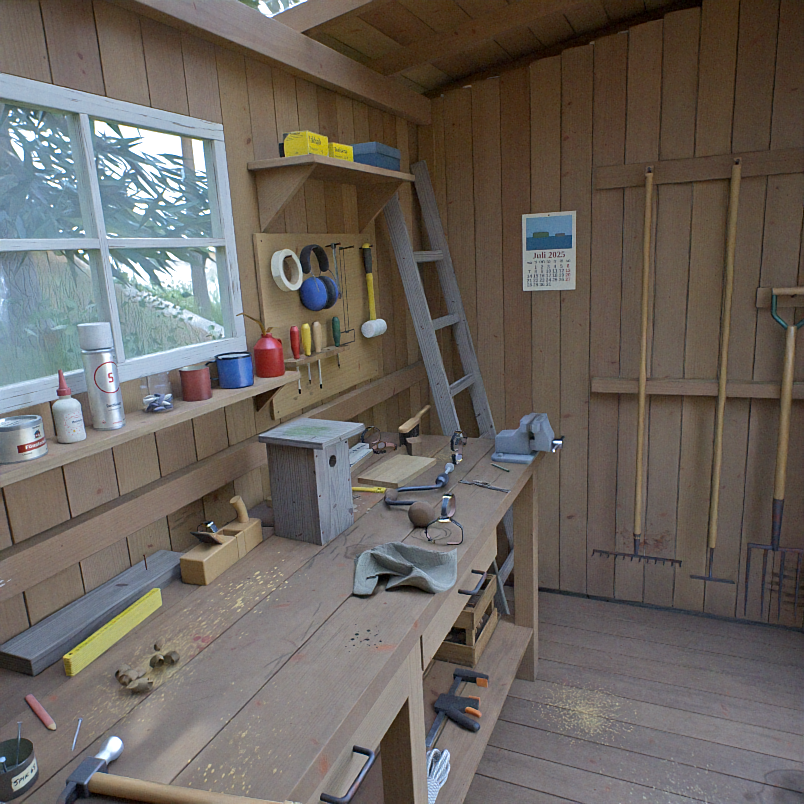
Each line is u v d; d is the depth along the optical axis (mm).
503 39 2376
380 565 1356
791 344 2268
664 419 2581
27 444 1058
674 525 2662
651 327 2521
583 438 2726
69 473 1251
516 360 2764
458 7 2021
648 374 2565
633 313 2535
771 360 2381
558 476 2809
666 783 1887
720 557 2618
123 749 913
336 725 936
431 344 2381
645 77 2334
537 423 1982
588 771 1949
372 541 1527
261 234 1746
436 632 1359
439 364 2387
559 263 2599
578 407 2705
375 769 1714
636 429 2633
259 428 1803
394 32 2109
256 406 1786
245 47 1576
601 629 2650
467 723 1828
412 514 1576
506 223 2647
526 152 2553
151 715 979
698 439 2546
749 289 2358
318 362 1983
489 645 2219
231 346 1677
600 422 2684
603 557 2813
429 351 2391
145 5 1289
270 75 1776
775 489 2366
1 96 1098
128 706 1001
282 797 816
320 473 1494
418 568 1365
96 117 1283
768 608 2588
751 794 1835
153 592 1275
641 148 2391
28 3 1133
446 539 1516
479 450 2167
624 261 2504
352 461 2065
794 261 2282
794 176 2225
